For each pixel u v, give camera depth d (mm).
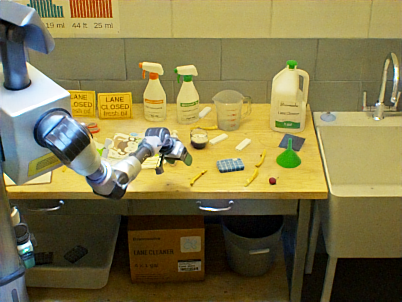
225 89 3293
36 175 2259
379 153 3339
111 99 3190
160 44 3165
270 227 3446
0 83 2202
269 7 3072
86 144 2114
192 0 3052
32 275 3256
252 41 3160
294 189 2835
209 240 3567
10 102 2117
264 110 3285
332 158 3351
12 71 2140
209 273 3388
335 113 3343
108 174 2312
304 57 3205
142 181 2870
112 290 3300
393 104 3344
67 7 3061
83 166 2160
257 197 2842
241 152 3028
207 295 3279
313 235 3576
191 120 3183
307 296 3611
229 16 3093
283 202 2930
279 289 3311
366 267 3774
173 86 3282
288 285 3405
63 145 2072
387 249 3050
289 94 3038
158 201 2922
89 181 2318
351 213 2924
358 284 3678
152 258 3248
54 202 2921
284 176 2901
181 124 3191
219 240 3567
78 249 3481
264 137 3116
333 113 3343
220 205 2936
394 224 2963
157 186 2845
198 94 3306
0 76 2235
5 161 2236
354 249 3049
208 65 3224
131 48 3174
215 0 3052
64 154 2078
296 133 3141
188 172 2918
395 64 2999
